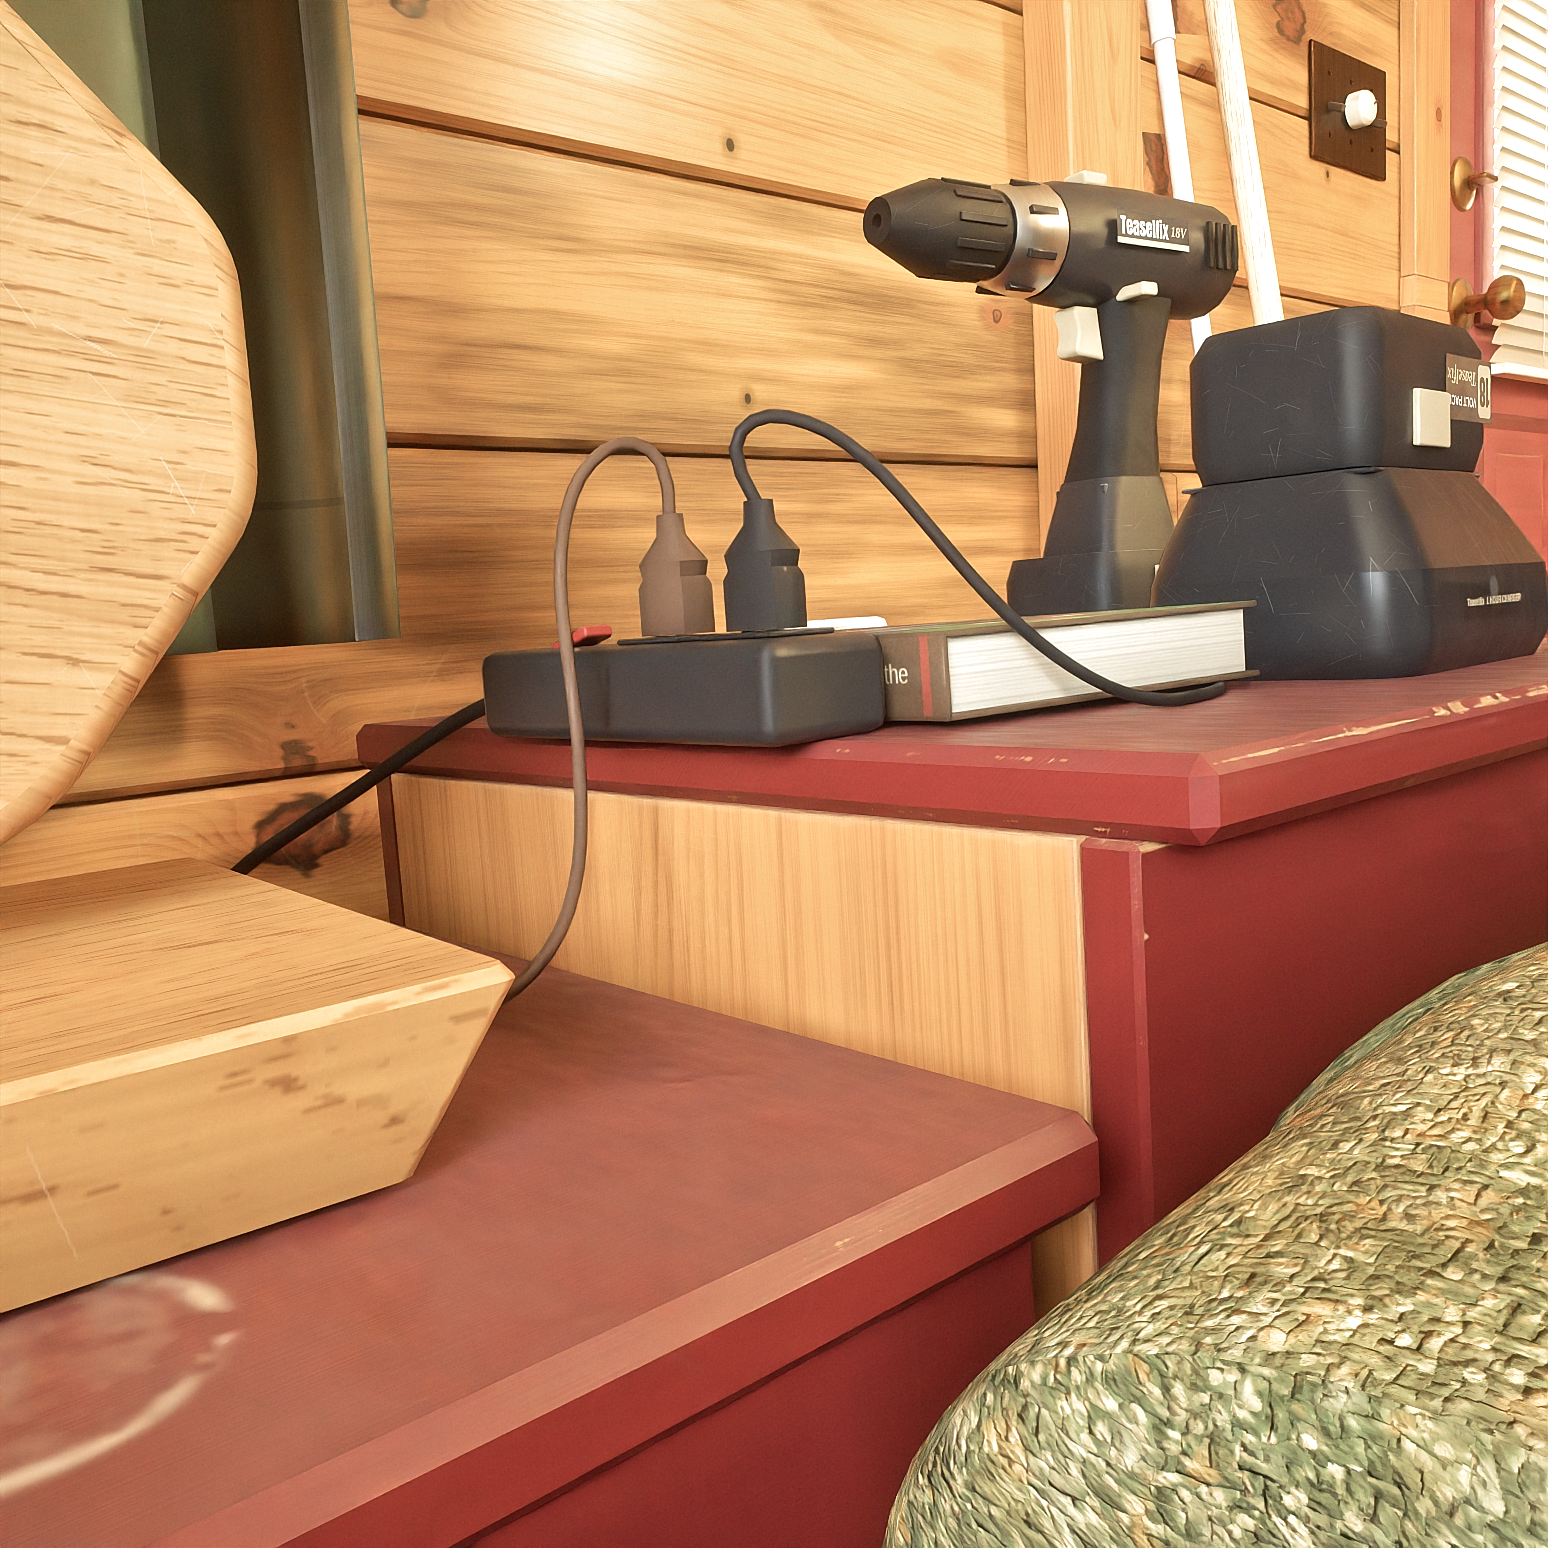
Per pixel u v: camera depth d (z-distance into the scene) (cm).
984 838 37.0
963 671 43.0
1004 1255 30.2
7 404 30.8
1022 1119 30.3
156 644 33.1
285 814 74.3
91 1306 24.4
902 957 39.9
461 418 79.8
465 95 78.9
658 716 43.7
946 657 42.1
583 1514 23.1
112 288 32.0
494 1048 38.1
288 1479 19.0
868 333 100.9
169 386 32.9
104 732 32.5
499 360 81.3
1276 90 135.7
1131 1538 12.7
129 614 32.6
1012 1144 29.0
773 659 39.9
